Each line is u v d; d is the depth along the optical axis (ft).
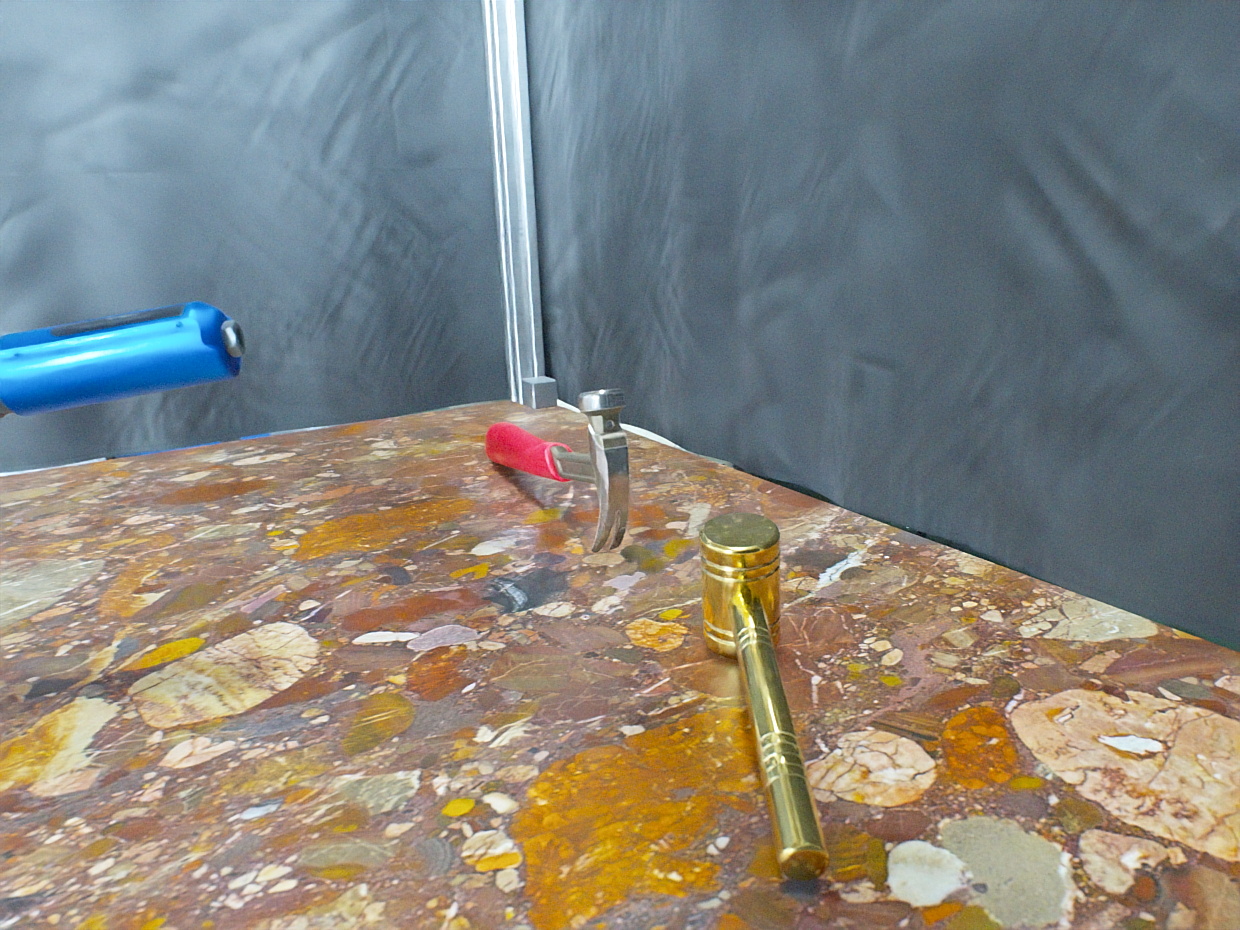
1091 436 1.847
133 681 1.704
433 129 3.752
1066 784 1.307
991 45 1.924
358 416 3.813
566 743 1.459
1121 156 1.699
